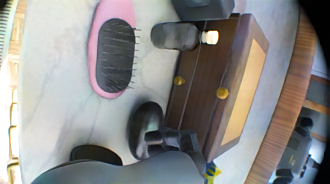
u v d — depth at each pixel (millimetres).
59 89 177
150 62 257
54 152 194
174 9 256
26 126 163
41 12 140
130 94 250
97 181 68
